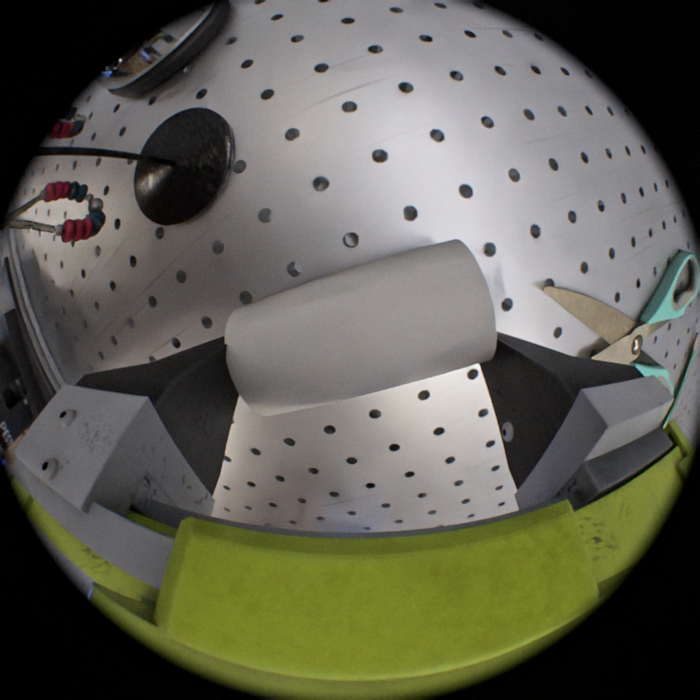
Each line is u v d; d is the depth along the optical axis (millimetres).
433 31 58
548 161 83
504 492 155
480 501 159
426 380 124
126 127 79
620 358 102
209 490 62
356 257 105
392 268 76
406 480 151
